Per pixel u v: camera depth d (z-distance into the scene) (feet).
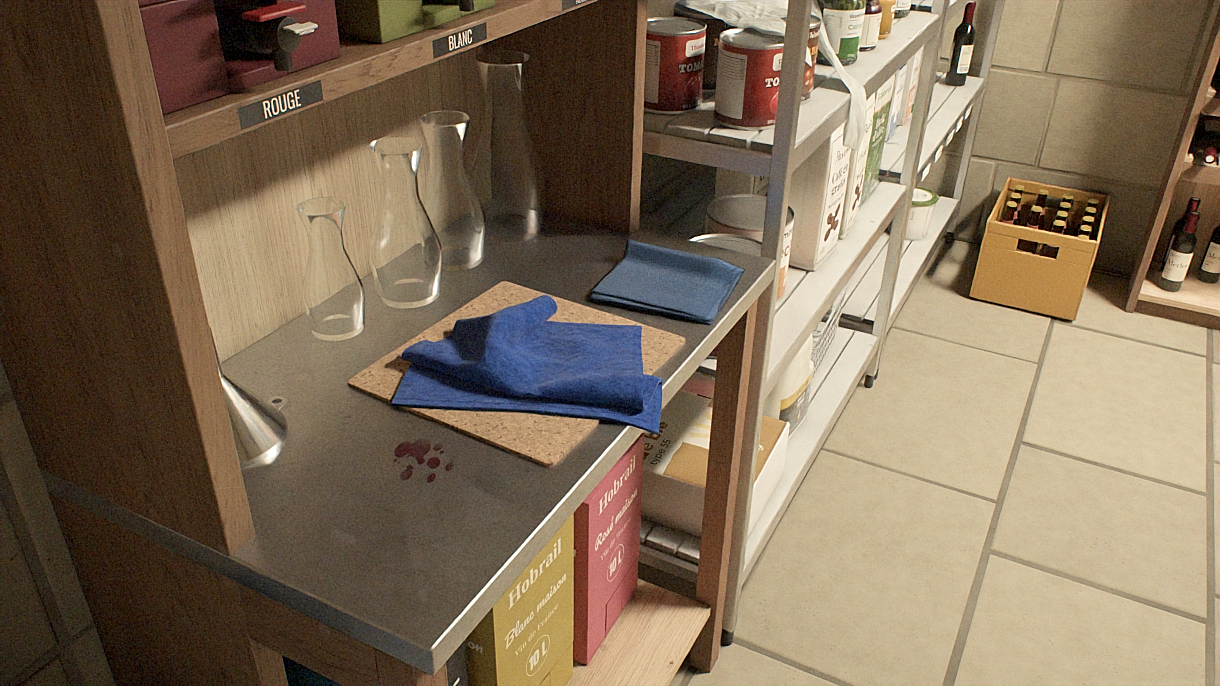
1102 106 9.622
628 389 3.308
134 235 2.245
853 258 6.230
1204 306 9.171
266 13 2.341
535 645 4.458
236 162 3.386
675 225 6.618
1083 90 9.638
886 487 7.156
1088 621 6.073
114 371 2.559
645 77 4.640
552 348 3.642
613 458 3.219
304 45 2.626
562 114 4.464
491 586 2.651
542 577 4.322
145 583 3.048
